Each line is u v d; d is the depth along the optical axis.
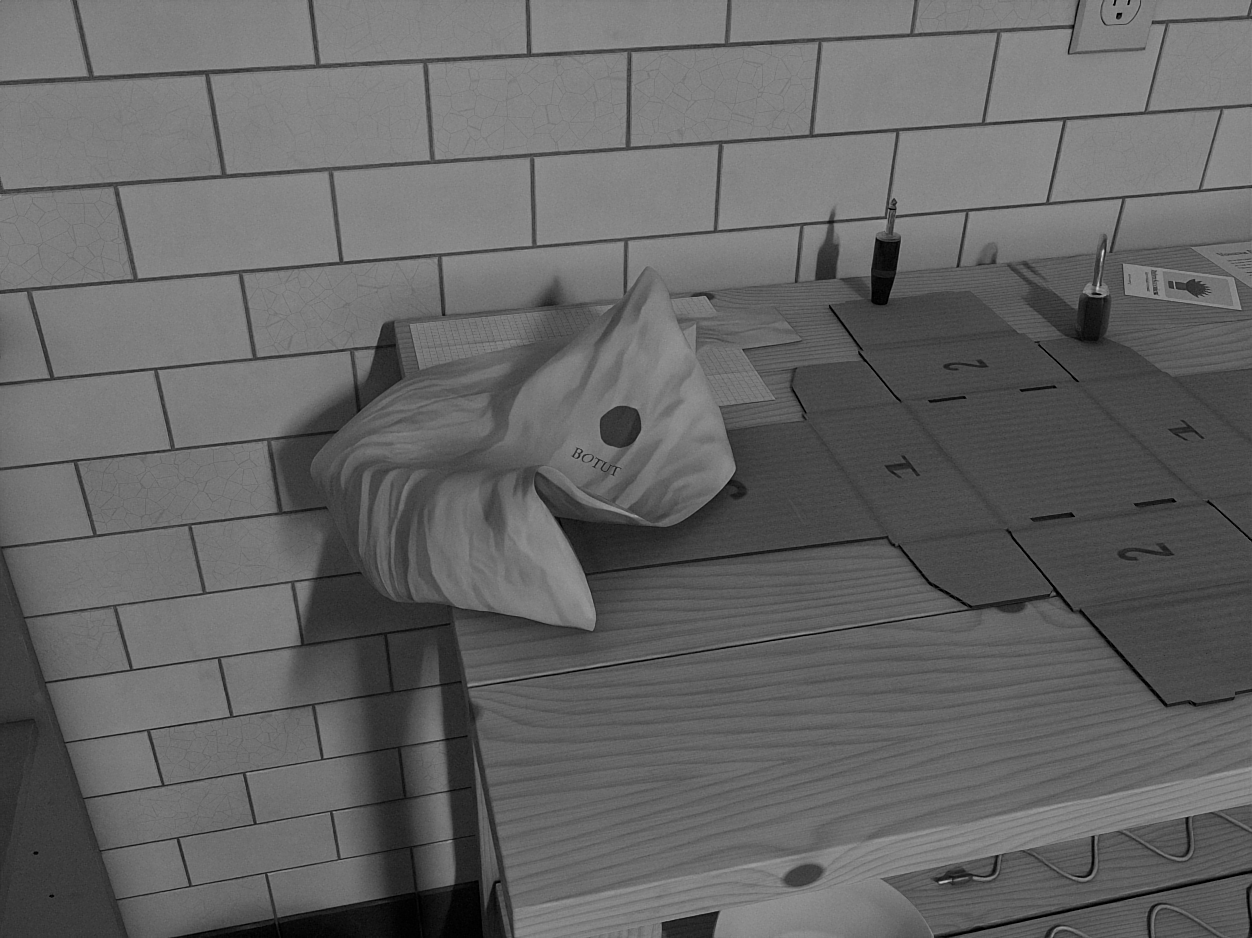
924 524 0.753
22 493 1.022
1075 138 1.075
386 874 1.374
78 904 1.255
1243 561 0.728
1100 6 1.007
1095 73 1.046
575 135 0.968
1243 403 0.878
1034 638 0.673
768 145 1.011
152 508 1.058
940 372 0.909
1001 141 1.060
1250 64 1.077
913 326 0.969
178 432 1.025
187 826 1.265
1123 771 0.595
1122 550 0.735
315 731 1.237
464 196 0.973
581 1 0.914
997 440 0.833
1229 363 0.933
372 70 0.906
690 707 0.626
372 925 1.410
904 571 0.720
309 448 1.062
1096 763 0.599
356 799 1.301
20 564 1.057
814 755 0.601
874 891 1.147
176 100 0.885
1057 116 1.059
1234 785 0.603
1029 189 1.092
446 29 0.902
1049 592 0.701
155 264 0.945
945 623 0.683
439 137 0.944
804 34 0.968
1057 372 0.912
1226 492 0.787
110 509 1.049
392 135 0.935
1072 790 0.585
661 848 0.554
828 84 0.995
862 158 1.037
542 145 0.966
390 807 1.319
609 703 0.628
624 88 0.957
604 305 0.998
